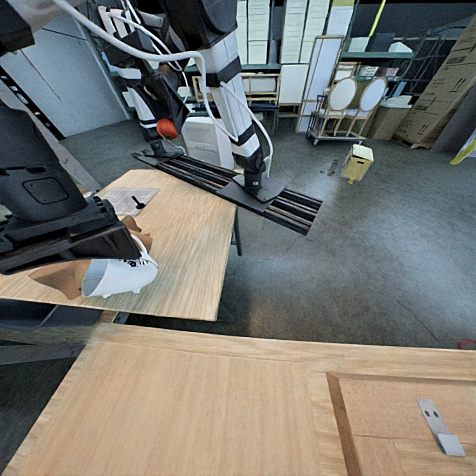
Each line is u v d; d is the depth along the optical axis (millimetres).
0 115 102
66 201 146
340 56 4722
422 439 134
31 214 130
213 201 494
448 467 140
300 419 160
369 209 1631
